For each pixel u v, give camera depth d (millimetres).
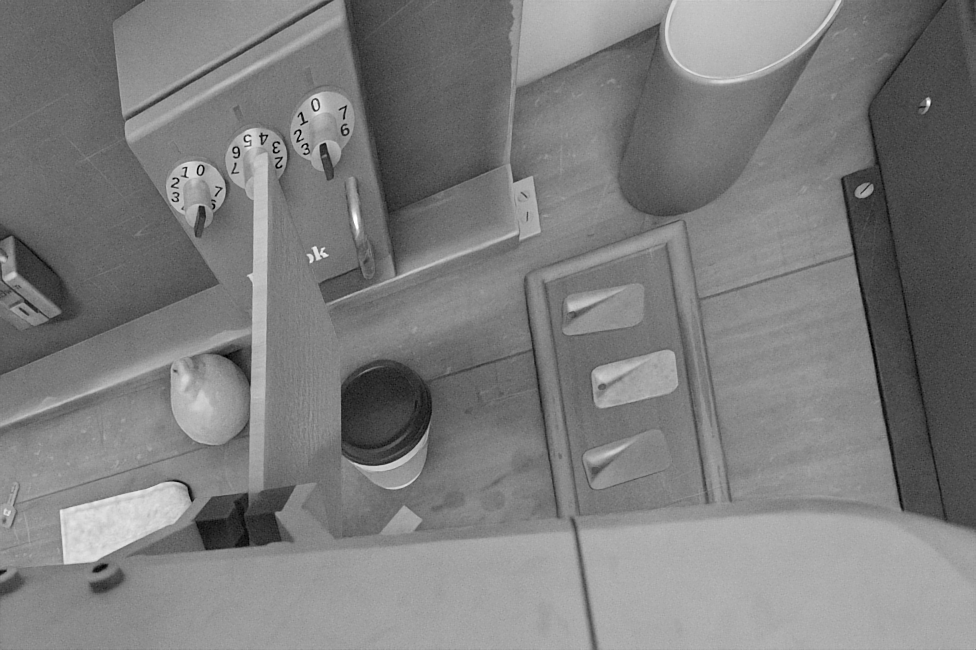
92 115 322
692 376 351
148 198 380
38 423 564
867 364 327
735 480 350
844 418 331
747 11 303
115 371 507
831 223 334
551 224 390
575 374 379
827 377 334
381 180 373
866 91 328
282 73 251
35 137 330
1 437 582
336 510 204
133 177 363
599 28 372
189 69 260
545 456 390
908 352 318
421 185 395
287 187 310
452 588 63
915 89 294
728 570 54
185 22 261
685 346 353
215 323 469
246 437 477
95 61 295
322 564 75
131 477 521
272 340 140
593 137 381
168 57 264
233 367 430
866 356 327
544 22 365
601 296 371
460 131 358
